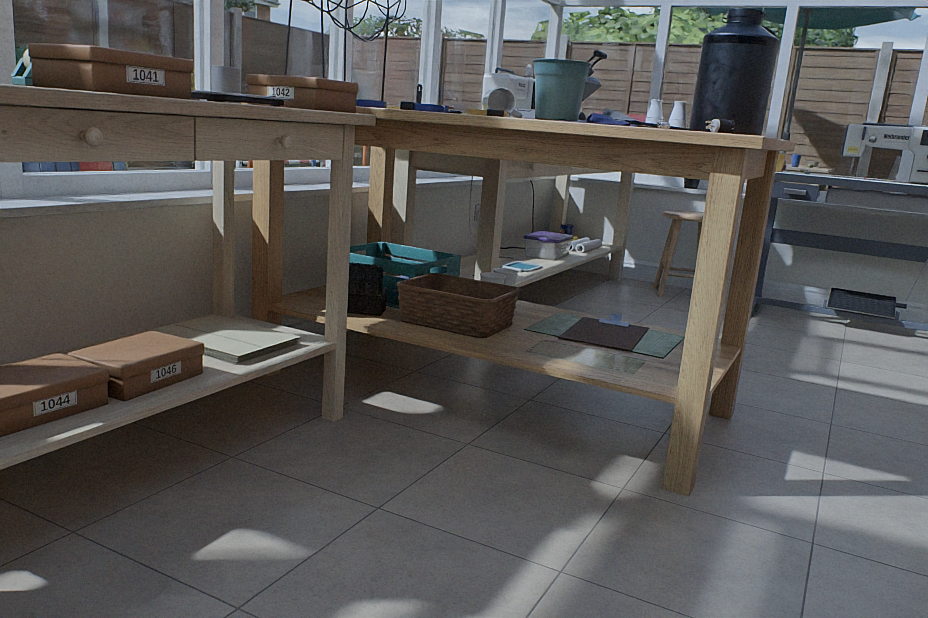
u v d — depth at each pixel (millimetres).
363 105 2166
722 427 2430
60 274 1985
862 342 3678
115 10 7550
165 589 1407
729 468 2127
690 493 1952
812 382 2979
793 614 1482
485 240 3003
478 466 2015
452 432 2223
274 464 1934
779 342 3553
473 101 9716
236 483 1822
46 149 1310
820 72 7850
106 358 1664
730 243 1786
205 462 1916
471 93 9708
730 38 2037
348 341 3032
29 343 1943
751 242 2373
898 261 4153
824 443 2365
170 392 1711
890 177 7019
